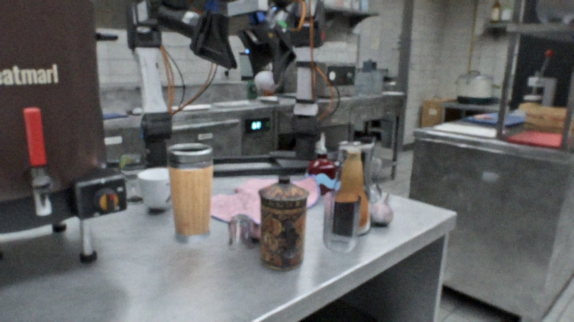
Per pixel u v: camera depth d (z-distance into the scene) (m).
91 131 0.637
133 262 0.699
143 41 1.169
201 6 3.171
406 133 5.688
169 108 1.167
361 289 1.176
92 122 0.638
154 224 0.857
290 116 3.048
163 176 0.962
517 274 1.833
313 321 1.053
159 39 1.199
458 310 2.111
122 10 2.770
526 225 1.776
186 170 0.734
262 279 0.656
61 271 0.663
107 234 0.804
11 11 0.505
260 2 0.815
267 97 3.233
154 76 1.176
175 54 3.101
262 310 0.575
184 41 3.131
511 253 1.839
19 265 0.677
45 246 0.746
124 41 2.821
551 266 1.759
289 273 0.676
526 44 2.929
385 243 0.793
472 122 2.378
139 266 0.686
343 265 0.706
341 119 3.525
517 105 3.039
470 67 5.685
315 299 0.634
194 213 0.761
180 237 0.779
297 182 1.096
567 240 1.908
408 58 5.376
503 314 2.080
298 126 1.264
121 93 2.470
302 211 0.669
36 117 0.509
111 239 0.782
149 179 0.883
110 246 0.754
